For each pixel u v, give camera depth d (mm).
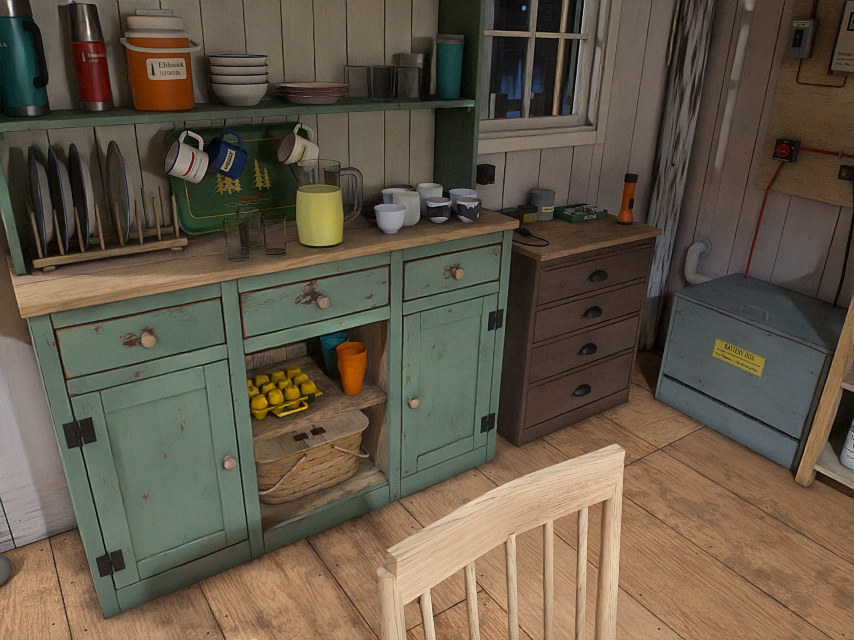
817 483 2233
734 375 2411
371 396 1947
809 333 2204
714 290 2562
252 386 1845
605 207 2812
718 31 2622
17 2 1321
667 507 2105
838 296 2416
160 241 1590
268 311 1602
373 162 2076
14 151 1514
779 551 1928
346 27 1871
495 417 2243
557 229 2354
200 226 1770
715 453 2388
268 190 1866
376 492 2041
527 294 2172
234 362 1598
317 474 1977
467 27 1924
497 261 1987
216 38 1681
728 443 2449
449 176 2155
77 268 1481
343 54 1892
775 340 2249
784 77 2430
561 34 2393
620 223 2438
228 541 1779
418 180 2198
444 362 2019
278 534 1873
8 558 1767
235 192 1814
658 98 2761
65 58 1506
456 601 1735
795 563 1883
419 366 1965
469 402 2150
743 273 2763
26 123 1339
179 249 1612
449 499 2119
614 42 2484
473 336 2052
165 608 1684
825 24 2271
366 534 1961
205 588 1750
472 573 796
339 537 1946
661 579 1821
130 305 1405
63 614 1652
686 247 2968
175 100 1524
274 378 1914
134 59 1478
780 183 2530
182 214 1741
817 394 2163
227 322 1550
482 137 2300
